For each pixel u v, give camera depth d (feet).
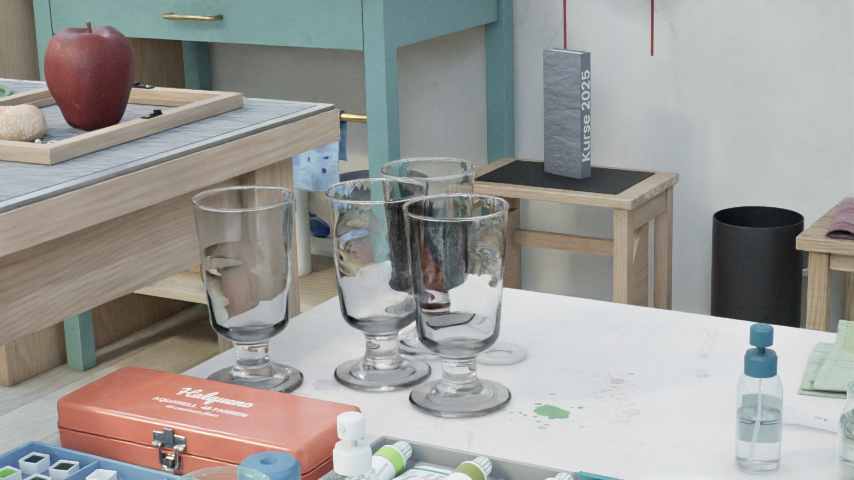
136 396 3.496
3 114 4.269
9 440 9.910
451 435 3.533
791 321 9.426
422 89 11.216
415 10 9.524
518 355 4.005
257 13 9.576
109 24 10.198
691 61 10.132
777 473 3.281
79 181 3.833
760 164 10.069
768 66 9.880
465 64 10.986
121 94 4.441
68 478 3.254
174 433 3.326
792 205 10.028
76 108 4.393
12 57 10.536
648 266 10.656
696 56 10.106
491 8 10.403
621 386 3.806
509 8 10.543
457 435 3.532
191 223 4.491
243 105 4.801
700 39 10.063
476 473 3.162
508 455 3.413
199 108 4.556
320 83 11.653
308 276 10.809
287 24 9.483
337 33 9.316
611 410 3.655
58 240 4.011
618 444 3.456
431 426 3.589
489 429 3.562
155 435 3.348
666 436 3.493
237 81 12.041
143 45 11.708
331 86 11.609
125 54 4.416
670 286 9.852
